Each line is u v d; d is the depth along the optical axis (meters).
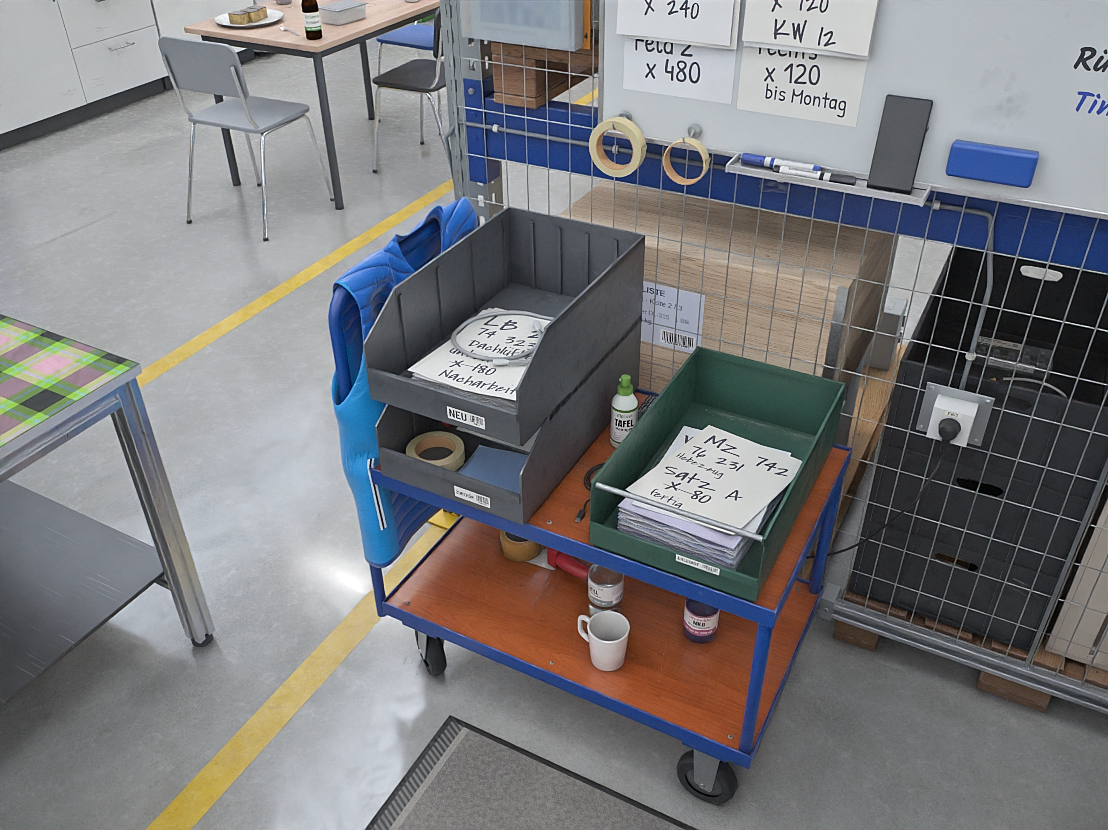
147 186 4.694
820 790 1.987
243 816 1.955
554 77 1.992
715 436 1.852
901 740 2.082
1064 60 1.432
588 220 2.127
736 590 1.569
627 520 1.655
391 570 2.523
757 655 1.628
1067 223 1.613
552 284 2.040
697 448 1.812
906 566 2.118
